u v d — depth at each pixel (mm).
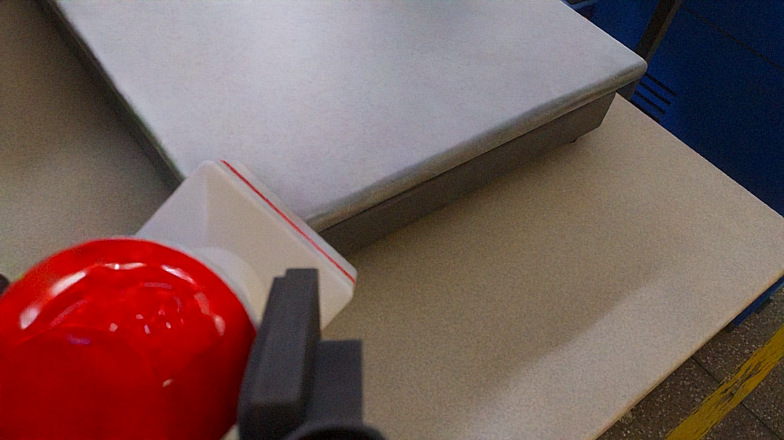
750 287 454
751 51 1056
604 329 413
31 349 79
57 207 415
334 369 90
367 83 412
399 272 420
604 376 391
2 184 421
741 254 473
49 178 429
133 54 398
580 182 499
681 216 490
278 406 69
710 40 1102
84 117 470
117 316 80
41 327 79
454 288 418
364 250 427
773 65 1037
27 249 392
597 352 402
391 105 402
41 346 79
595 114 499
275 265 141
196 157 351
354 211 351
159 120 365
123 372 79
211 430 84
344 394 84
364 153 371
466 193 450
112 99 446
